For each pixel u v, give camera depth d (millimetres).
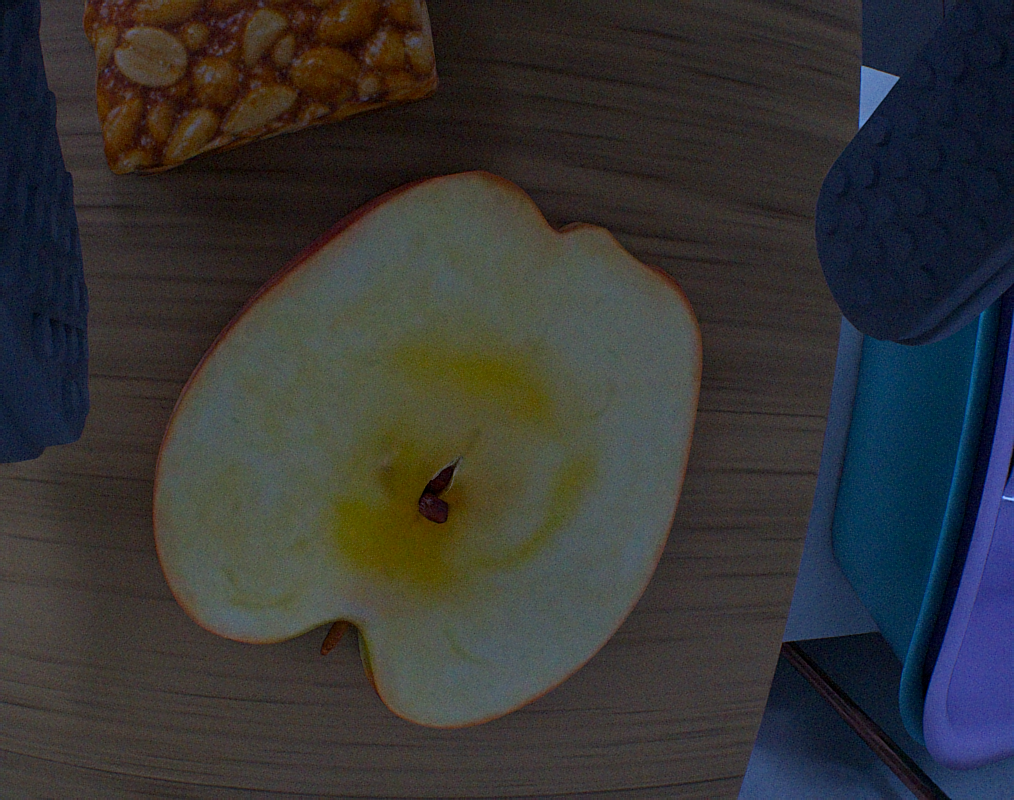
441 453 112
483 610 118
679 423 118
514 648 121
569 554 119
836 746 647
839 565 606
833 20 116
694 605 131
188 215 105
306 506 111
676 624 131
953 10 59
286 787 125
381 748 127
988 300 69
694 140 116
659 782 139
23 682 113
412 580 115
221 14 87
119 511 111
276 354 106
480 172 106
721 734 139
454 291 108
